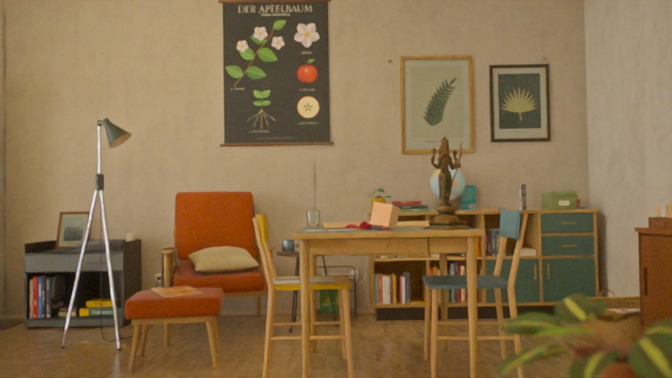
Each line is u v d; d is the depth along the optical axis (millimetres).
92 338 3896
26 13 4689
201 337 3873
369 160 4654
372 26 4679
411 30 4678
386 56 4673
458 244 2696
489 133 4657
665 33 3524
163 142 4662
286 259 4637
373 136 4658
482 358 3247
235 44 4666
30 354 3497
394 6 4683
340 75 4671
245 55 4661
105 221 3686
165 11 4687
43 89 4674
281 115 4655
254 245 4322
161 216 4648
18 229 4648
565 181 4646
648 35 3716
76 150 4662
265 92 4655
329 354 3386
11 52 4682
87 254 4253
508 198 4644
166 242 4643
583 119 4657
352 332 3950
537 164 4650
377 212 2864
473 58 4671
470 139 4637
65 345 3711
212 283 3713
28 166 4660
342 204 4646
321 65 4663
